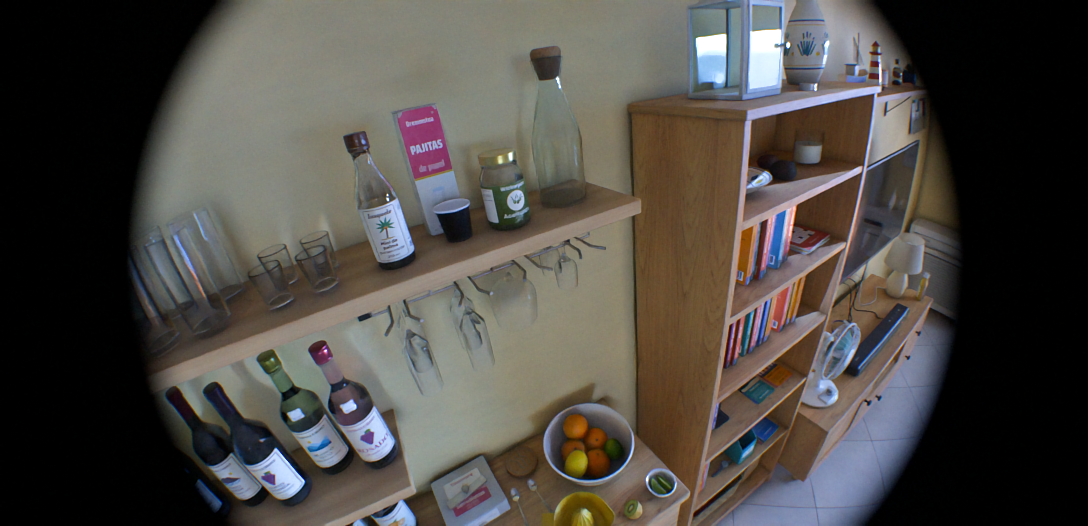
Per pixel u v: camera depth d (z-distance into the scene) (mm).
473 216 703
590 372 1123
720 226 718
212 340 431
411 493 654
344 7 520
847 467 1588
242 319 471
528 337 949
